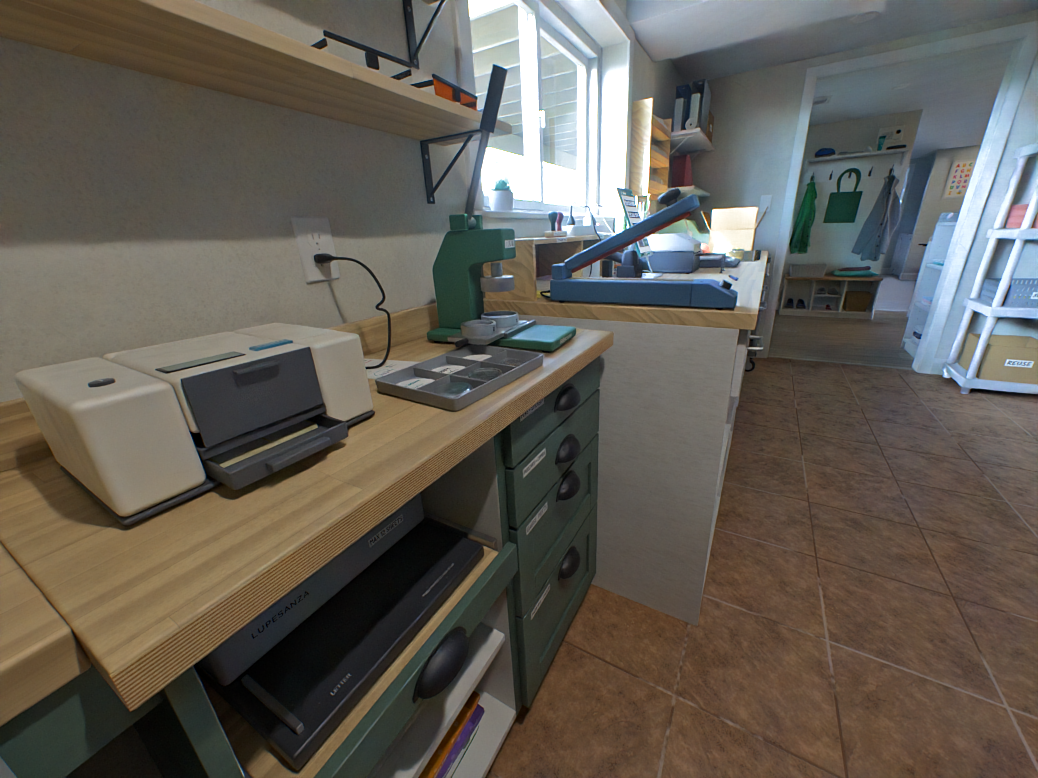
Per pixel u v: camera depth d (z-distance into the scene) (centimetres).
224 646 46.0
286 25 65.2
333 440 44.1
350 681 47.7
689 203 84.9
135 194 52.6
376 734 44.8
